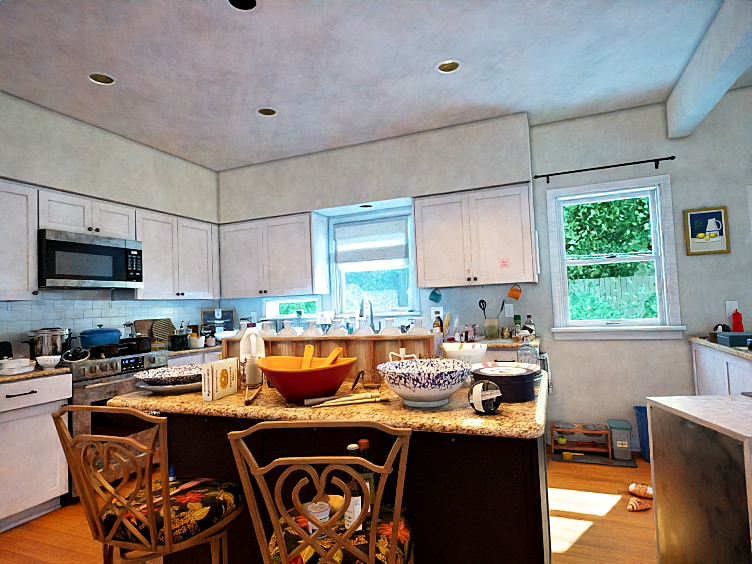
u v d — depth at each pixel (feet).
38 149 9.977
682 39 8.492
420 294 13.599
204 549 5.984
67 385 9.238
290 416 4.578
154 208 12.823
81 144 10.910
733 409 4.596
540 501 4.363
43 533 8.259
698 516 4.429
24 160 9.696
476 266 11.915
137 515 4.190
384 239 13.977
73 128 10.747
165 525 4.166
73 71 8.709
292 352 6.493
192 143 12.679
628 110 11.558
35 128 9.943
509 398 4.466
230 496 4.902
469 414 4.095
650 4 7.423
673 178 11.135
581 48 8.655
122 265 11.568
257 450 5.675
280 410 4.678
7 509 8.248
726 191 10.709
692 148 10.997
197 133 11.984
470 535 4.634
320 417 4.445
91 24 7.331
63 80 9.023
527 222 11.442
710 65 8.127
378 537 3.826
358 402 4.725
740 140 10.629
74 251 10.424
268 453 5.628
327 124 11.754
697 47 8.738
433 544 4.782
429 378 4.210
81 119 10.838
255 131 12.015
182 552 6.131
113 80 9.134
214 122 11.332
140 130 11.632
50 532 8.286
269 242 14.546
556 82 9.983
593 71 9.563
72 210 10.701
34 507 8.946
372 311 13.907
